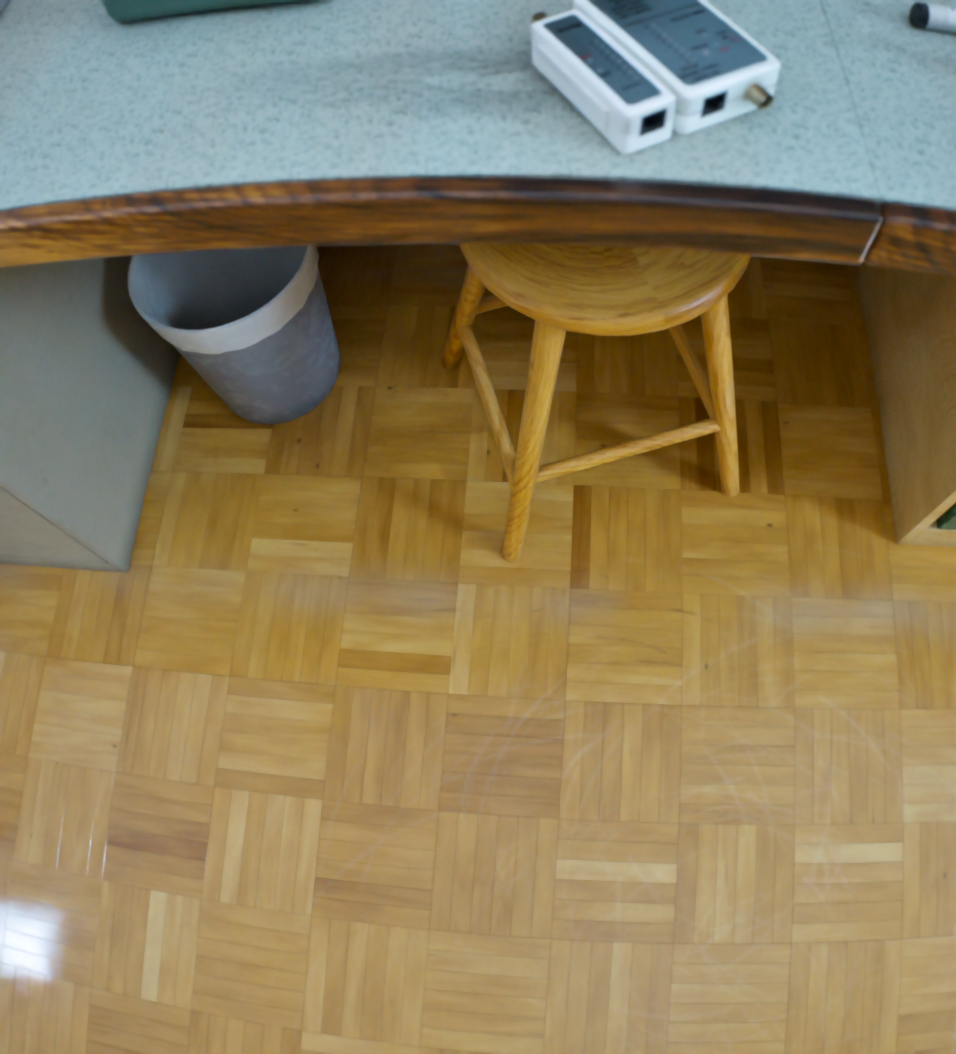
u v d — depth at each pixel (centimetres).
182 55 44.0
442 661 106.7
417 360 123.4
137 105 42.5
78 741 106.1
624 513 112.2
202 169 39.8
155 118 41.9
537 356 79.2
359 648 108.2
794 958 89.6
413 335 125.2
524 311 72.4
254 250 113.1
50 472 93.4
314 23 43.9
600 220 38.3
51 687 109.2
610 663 105.0
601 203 37.2
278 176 39.0
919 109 38.3
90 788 103.6
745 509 111.0
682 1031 87.7
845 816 95.3
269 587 112.2
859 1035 85.1
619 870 95.6
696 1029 87.7
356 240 41.1
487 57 41.3
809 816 95.8
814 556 107.8
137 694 108.0
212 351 98.1
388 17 43.4
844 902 91.8
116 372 107.7
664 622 106.3
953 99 38.6
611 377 119.9
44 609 113.6
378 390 122.0
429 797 100.6
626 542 110.7
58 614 113.1
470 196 37.6
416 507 114.8
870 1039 84.8
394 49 42.2
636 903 94.0
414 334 125.2
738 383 118.1
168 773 103.8
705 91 35.7
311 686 106.8
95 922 96.9
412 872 97.3
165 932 96.1
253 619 110.7
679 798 98.2
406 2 43.9
